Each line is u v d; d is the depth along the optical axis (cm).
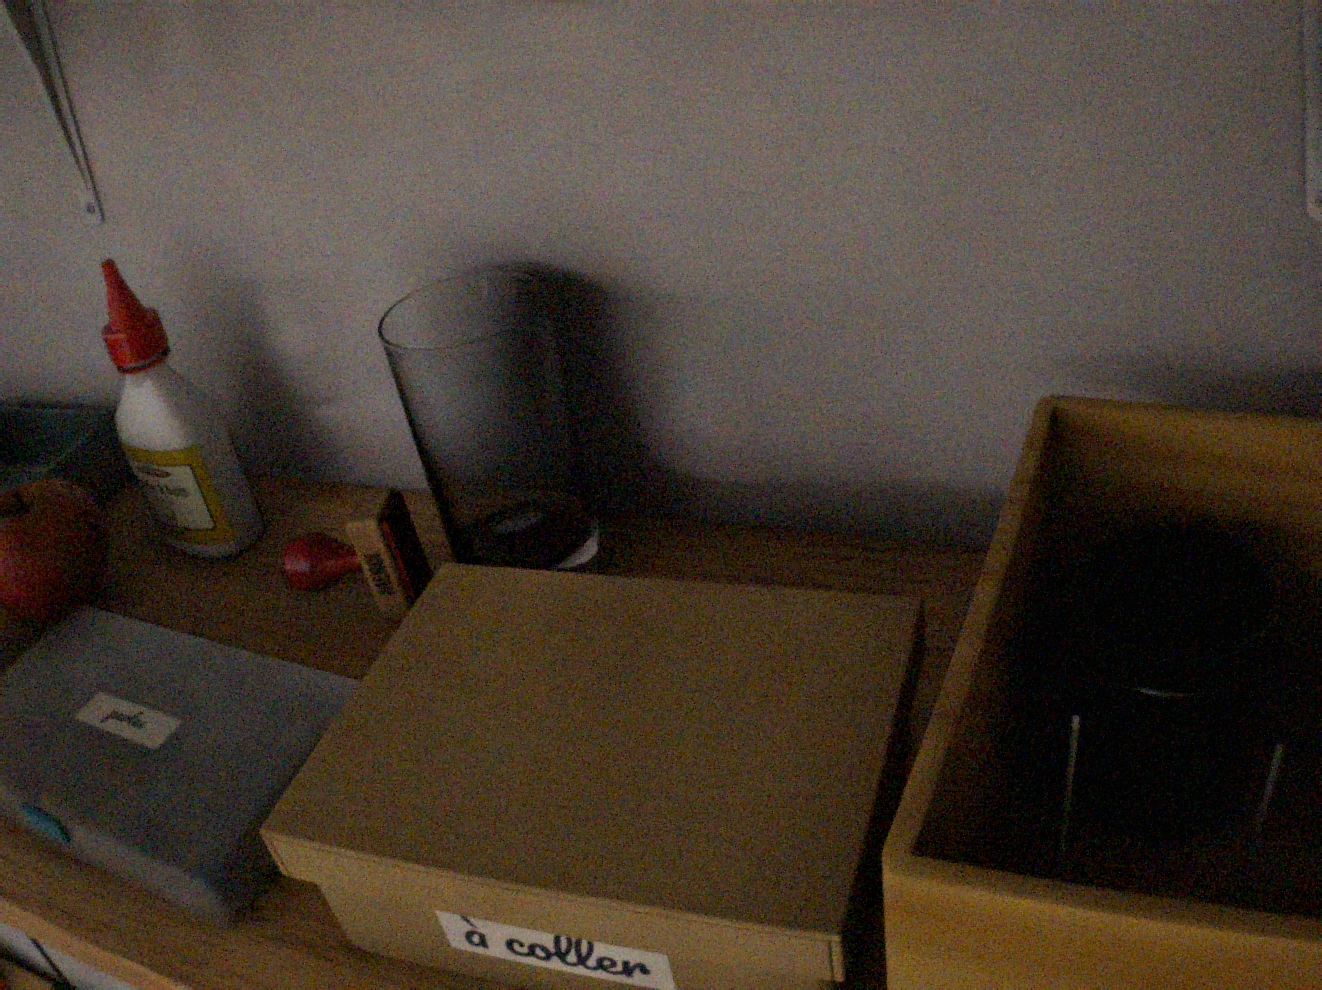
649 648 37.7
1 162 58.4
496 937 33.4
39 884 40.9
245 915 38.8
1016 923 22.9
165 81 51.3
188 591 55.7
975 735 29.4
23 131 56.5
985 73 38.3
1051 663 42.0
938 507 48.9
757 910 28.8
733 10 40.3
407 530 50.3
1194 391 41.7
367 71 47.2
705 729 34.3
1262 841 33.7
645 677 36.6
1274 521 35.6
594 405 52.7
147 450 54.5
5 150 57.8
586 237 48.0
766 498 52.0
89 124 54.5
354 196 51.1
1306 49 33.3
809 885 29.2
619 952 31.8
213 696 46.2
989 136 39.5
